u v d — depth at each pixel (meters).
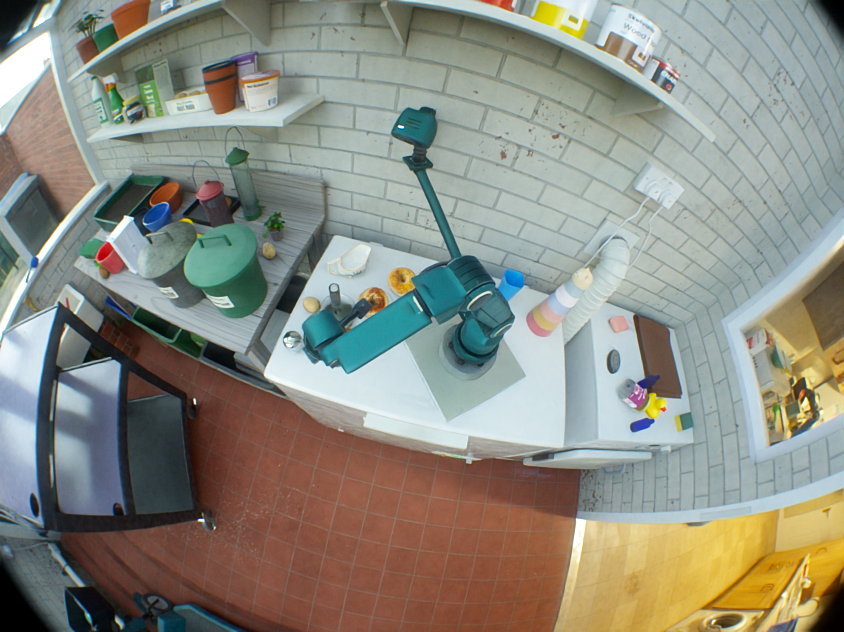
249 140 0.705
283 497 1.085
